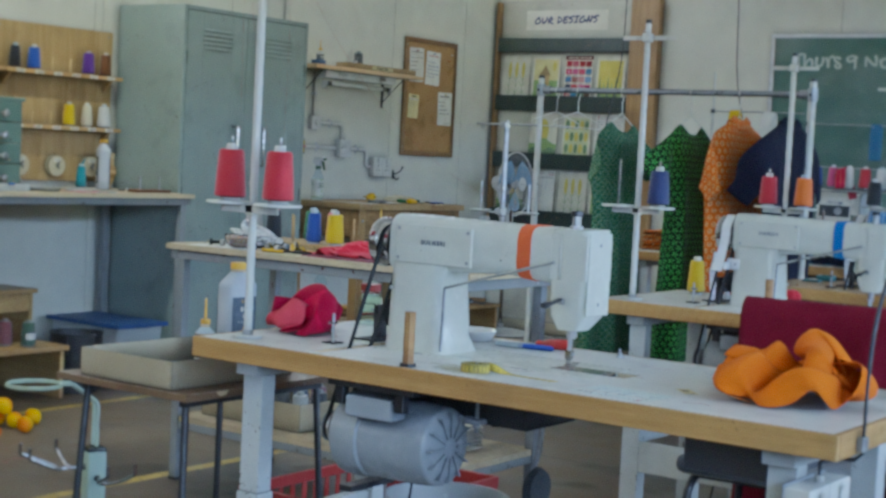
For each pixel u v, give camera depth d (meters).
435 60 9.458
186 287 4.971
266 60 7.505
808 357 2.458
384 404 2.700
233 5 7.944
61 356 6.458
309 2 8.444
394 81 8.911
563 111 9.745
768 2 8.927
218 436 3.630
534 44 9.817
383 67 8.735
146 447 5.514
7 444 5.437
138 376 3.130
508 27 9.985
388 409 2.695
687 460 2.520
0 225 6.815
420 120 9.378
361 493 3.260
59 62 7.002
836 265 6.455
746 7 9.009
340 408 2.806
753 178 5.576
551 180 9.807
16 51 6.714
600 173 6.068
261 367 2.944
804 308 3.752
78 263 7.210
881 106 8.520
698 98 9.206
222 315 3.531
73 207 7.157
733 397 2.525
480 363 2.675
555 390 2.500
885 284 2.268
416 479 2.723
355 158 8.895
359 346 2.967
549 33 9.799
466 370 2.646
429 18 9.393
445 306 2.897
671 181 5.896
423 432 2.693
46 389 3.824
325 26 8.575
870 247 4.068
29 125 6.780
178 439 4.996
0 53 6.724
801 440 2.234
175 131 7.071
